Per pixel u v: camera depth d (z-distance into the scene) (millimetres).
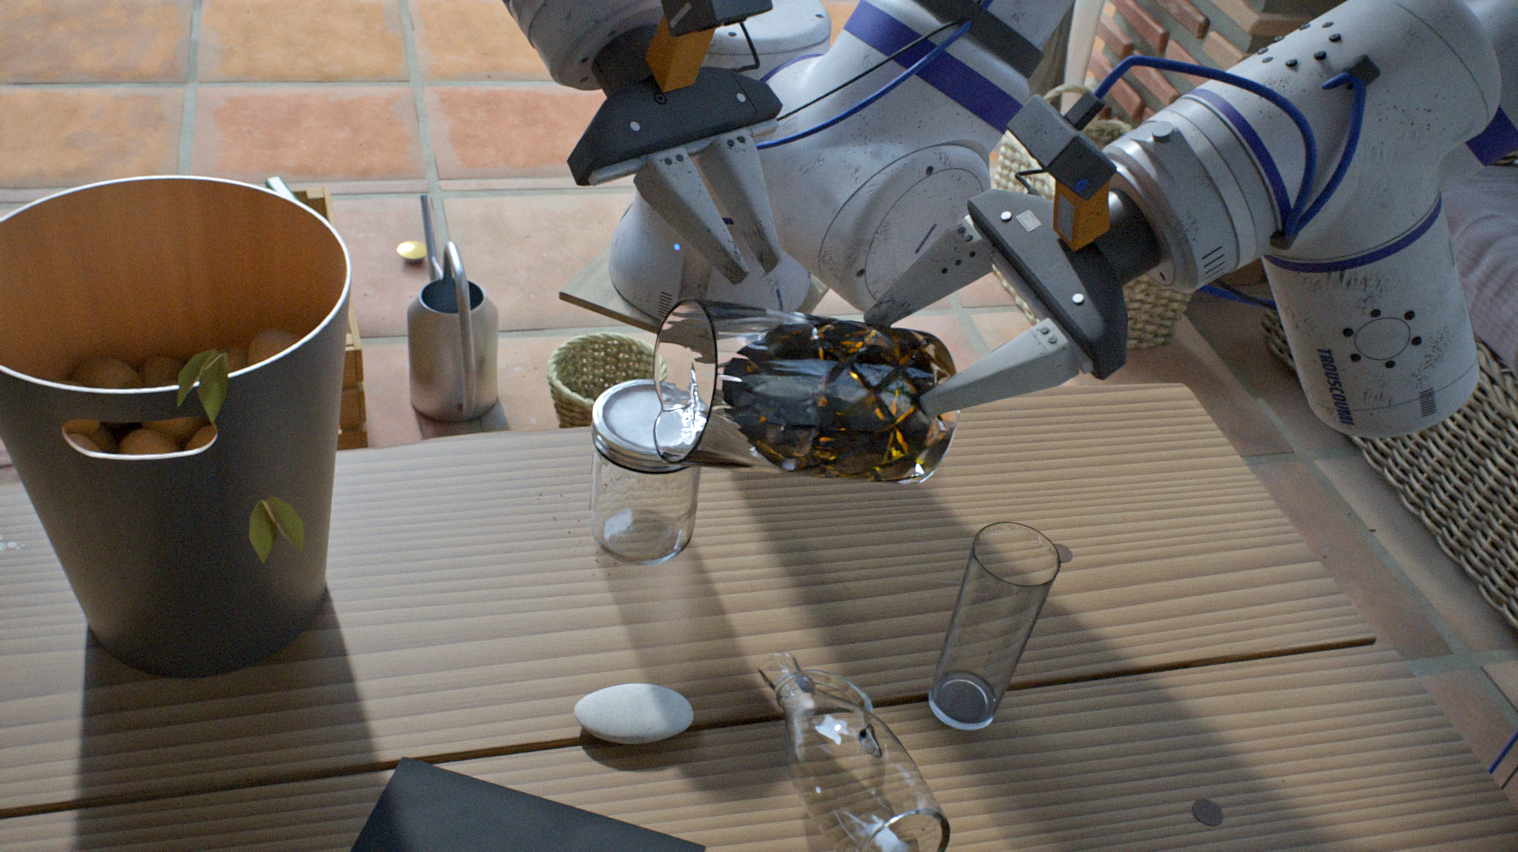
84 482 826
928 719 1023
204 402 688
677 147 809
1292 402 2313
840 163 1103
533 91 2828
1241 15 2230
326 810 908
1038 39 1116
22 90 2596
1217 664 1109
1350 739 1056
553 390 1987
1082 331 739
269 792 913
